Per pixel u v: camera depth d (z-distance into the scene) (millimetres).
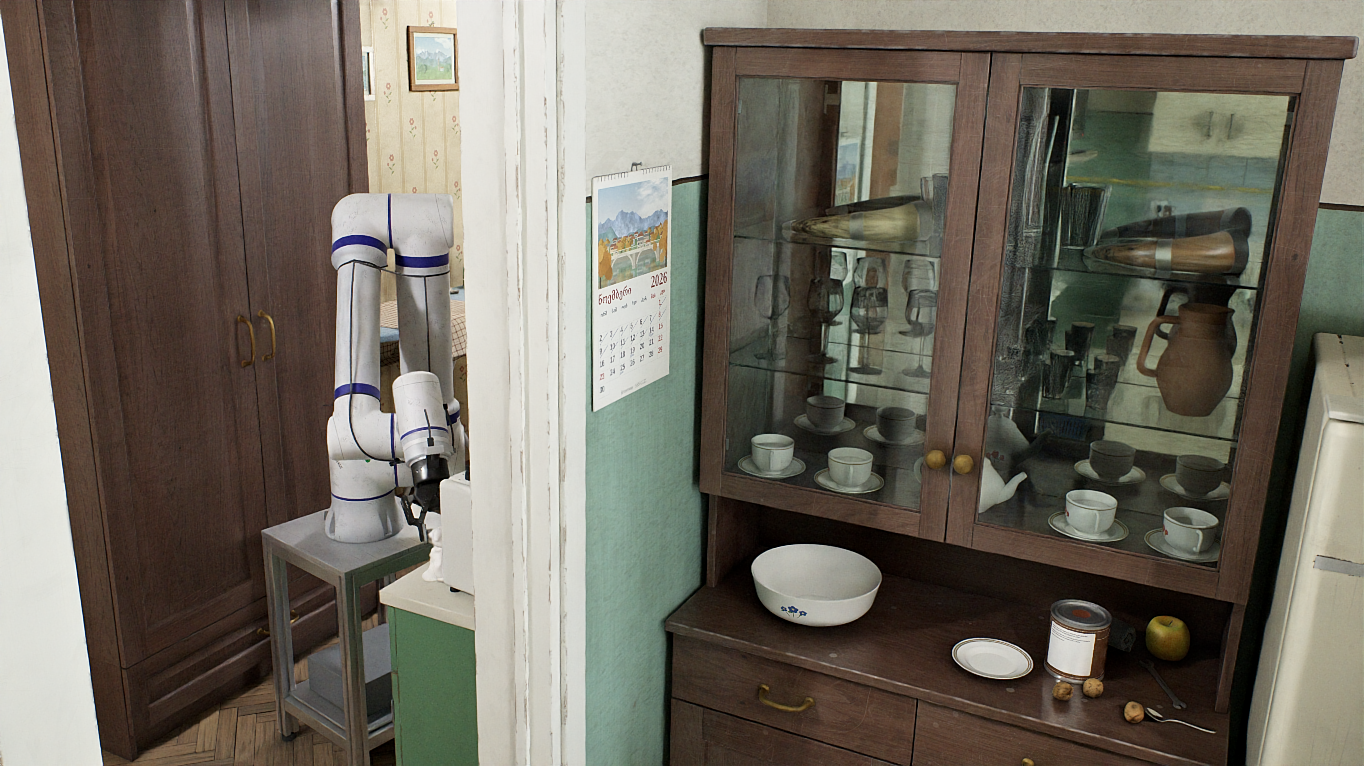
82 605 2917
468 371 1747
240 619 3229
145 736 3043
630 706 2105
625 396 1908
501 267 1672
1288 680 1486
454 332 4077
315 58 3177
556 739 1868
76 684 951
